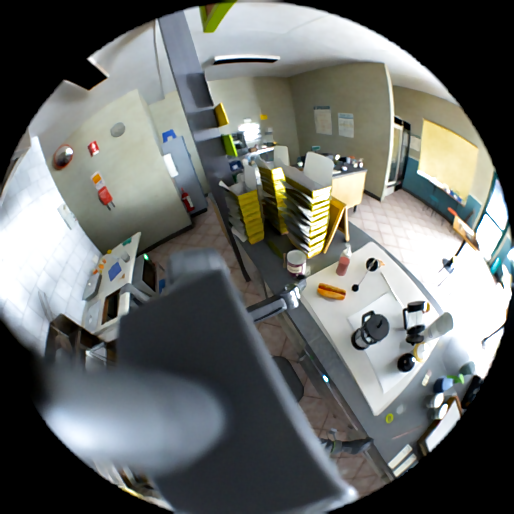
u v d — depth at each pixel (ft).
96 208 6.186
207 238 9.115
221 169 3.380
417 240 5.779
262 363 0.342
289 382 3.186
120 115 3.772
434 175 5.477
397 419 0.749
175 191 8.230
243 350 0.372
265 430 0.222
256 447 0.191
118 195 6.591
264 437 0.209
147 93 4.271
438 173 4.983
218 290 0.514
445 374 0.696
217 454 0.179
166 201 8.351
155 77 2.980
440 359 0.945
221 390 0.307
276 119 10.817
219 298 0.493
